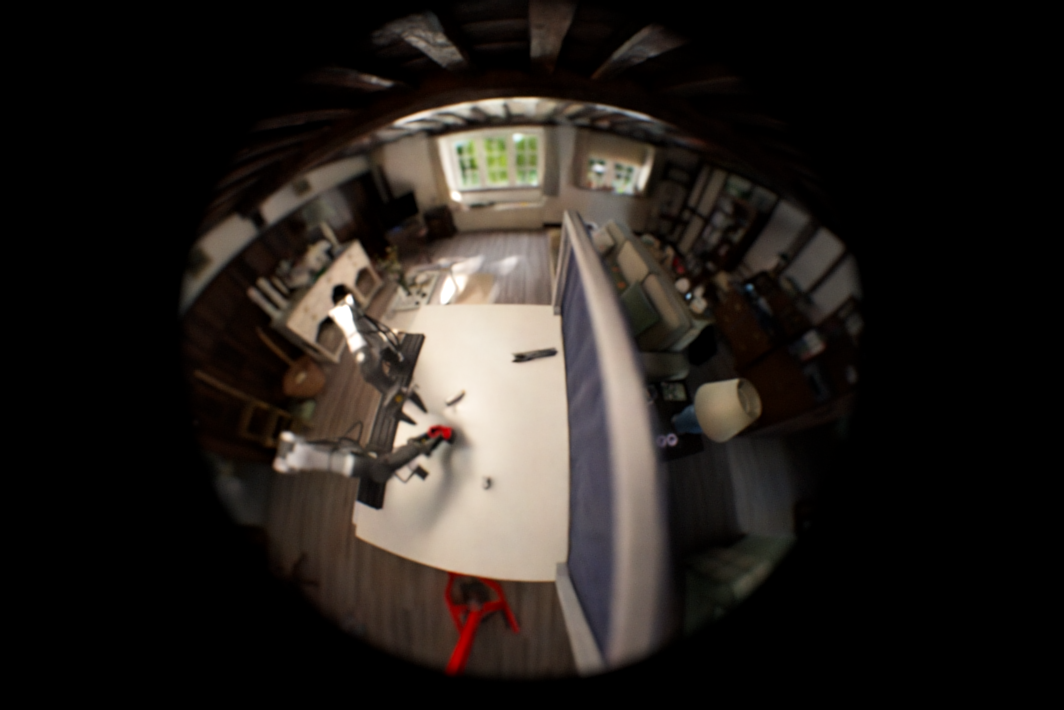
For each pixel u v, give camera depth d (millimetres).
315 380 1521
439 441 534
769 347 1185
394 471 385
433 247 3304
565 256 774
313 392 1453
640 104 502
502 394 794
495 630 508
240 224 614
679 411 931
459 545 447
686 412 779
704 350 1559
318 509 894
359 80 207
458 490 570
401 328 1511
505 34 209
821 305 668
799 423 683
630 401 234
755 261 1505
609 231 1870
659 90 375
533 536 475
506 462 636
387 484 554
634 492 161
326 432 1362
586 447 477
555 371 850
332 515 902
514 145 2497
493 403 771
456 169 2823
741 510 792
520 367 866
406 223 3098
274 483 880
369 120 527
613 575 180
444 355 907
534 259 2894
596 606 174
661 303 1142
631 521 143
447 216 3093
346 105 349
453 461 633
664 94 388
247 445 712
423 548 425
